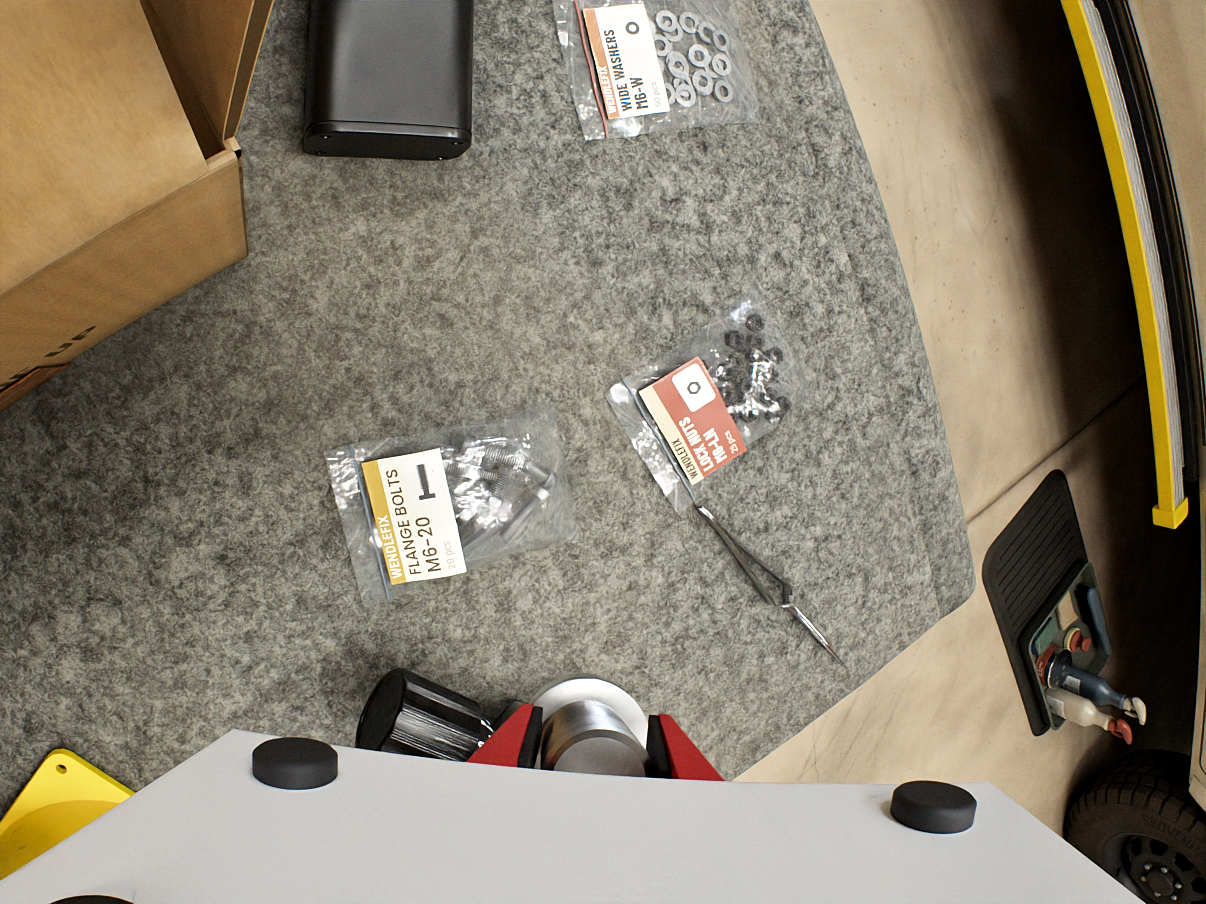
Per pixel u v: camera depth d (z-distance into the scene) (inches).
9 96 3.61
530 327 13.56
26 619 11.10
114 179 4.78
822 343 15.92
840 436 16.45
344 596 13.05
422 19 10.58
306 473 12.53
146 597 11.82
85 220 4.93
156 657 11.99
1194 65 36.40
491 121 12.75
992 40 57.86
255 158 11.47
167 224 6.14
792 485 16.14
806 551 16.55
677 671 15.76
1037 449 66.15
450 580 13.70
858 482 16.84
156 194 5.21
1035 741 74.22
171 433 11.64
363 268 12.38
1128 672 80.93
